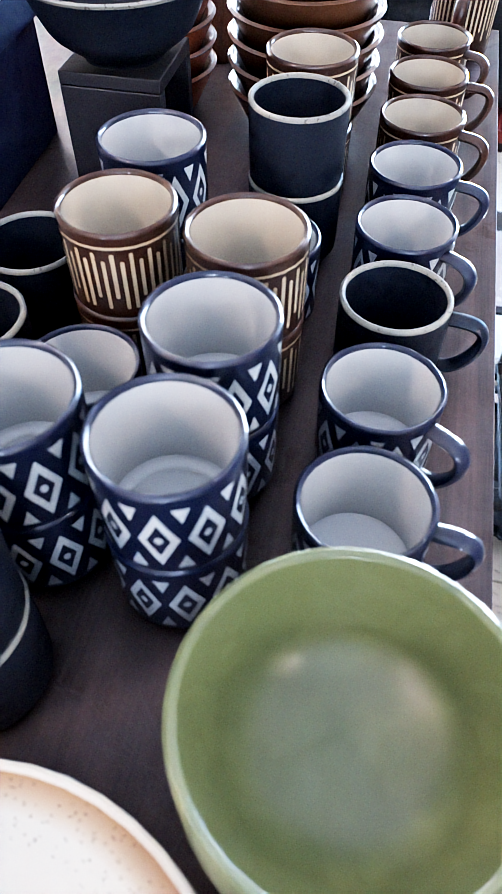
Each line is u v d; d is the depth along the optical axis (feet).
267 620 1.079
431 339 1.609
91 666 1.359
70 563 1.373
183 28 1.881
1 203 2.310
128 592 1.335
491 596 1.453
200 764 0.933
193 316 1.429
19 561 1.335
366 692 1.120
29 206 2.333
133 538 1.131
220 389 1.167
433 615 1.054
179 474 1.327
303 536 1.259
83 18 1.749
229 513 1.144
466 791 0.978
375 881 0.916
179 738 0.906
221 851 0.819
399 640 1.104
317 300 2.037
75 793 1.005
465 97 2.617
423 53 2.502
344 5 2.152
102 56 1.872
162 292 1.336
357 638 1.125
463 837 0.920
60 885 0.956
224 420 1.205
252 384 1.272
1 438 1.369
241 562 1.315
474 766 0.989
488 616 0.996
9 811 0.996
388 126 2.161
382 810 1.014
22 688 1.204
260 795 1.010
